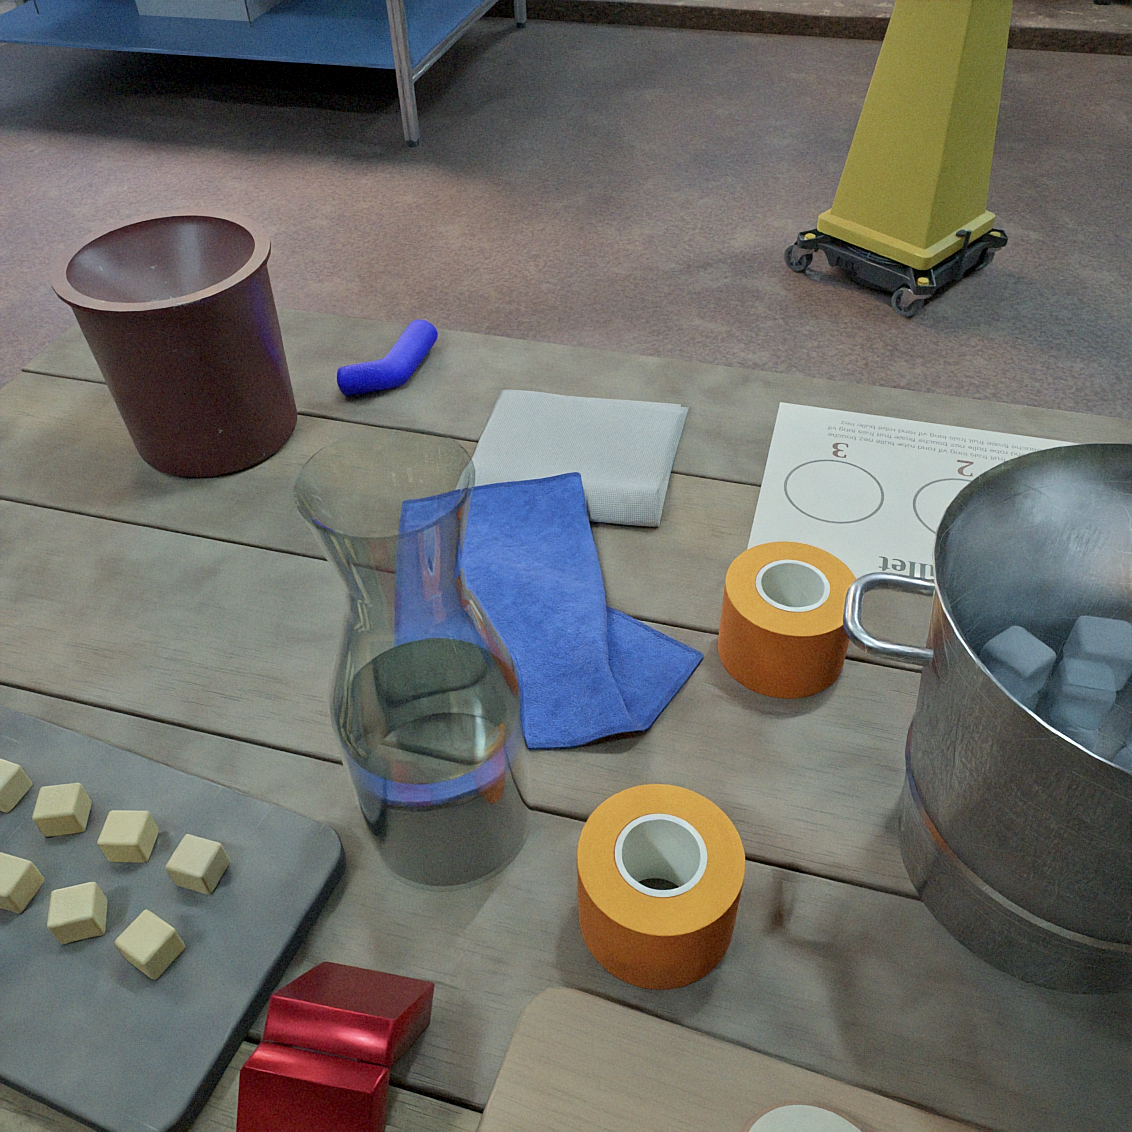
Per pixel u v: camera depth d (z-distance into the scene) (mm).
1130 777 353
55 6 3583
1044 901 437
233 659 665
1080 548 510
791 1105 433
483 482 769
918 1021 489
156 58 3856
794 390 870
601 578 704
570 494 745
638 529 747
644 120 3296
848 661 651
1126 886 401
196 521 765
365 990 467
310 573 722
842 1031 486
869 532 735
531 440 819
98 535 757
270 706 636
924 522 741
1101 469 481
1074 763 367
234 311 722
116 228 771
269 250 741
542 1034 471
